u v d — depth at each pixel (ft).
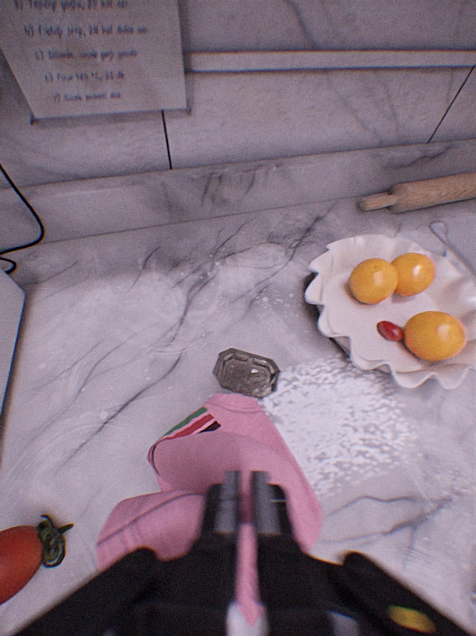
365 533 0.979
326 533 0.972
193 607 0.176
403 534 0.983
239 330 1.400
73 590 0.200
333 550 0.948
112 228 1.693
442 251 1.821
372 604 0.189
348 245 1.531
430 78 1.638
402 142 1.966
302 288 1.574
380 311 1.499
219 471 0.445
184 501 0.418
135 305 1.443
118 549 0.406
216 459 0.481
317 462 1.093
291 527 0.284
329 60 1.372
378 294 1.366
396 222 1.957
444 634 0.169
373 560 0.225
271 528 0.266
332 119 1.674
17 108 1.201
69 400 1.164
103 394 1.187
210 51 1.229
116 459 1.057
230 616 0.232
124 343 1.322
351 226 1.901
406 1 1.293
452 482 1.083
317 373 1.300
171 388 1.219
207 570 0.217
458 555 0.959
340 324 1.437
